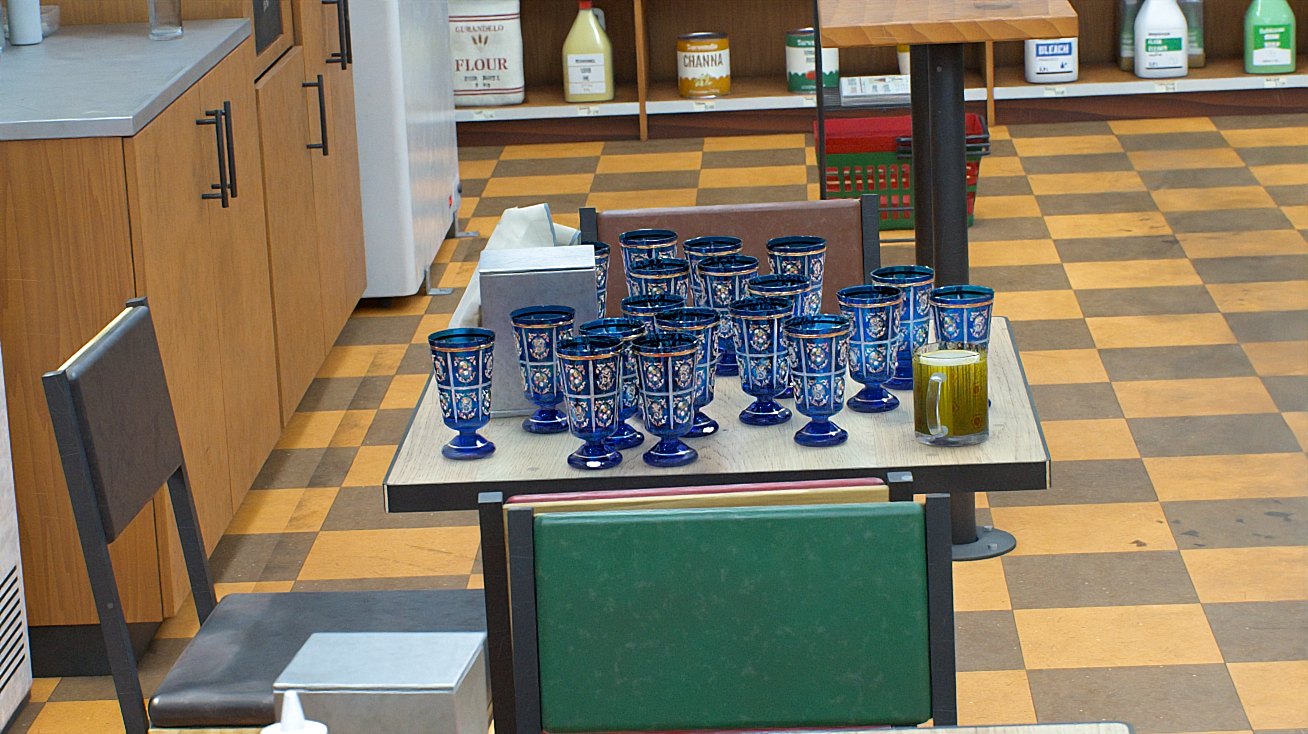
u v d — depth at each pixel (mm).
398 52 7744
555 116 10116
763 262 4468
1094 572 5595
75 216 5126
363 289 7659
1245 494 6014
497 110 10119
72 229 5131
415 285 7879
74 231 5131
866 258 4475
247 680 3771
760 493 3072
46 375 3659
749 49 10480
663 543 3010
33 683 5288
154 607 5268
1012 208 8789
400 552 5911
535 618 3032
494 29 10103
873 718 3013
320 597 4070
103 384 3774
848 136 8786
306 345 6760
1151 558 5657
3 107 5238
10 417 5205
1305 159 9287
